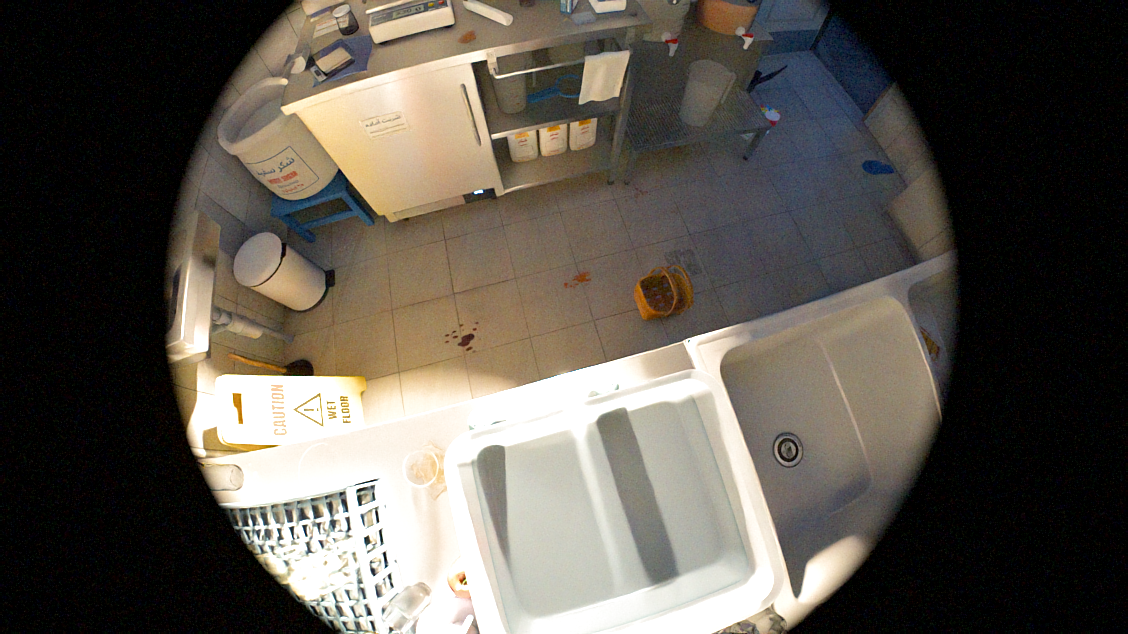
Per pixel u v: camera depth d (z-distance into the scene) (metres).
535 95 1.384
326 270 1.687
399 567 0.509
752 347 0.735
